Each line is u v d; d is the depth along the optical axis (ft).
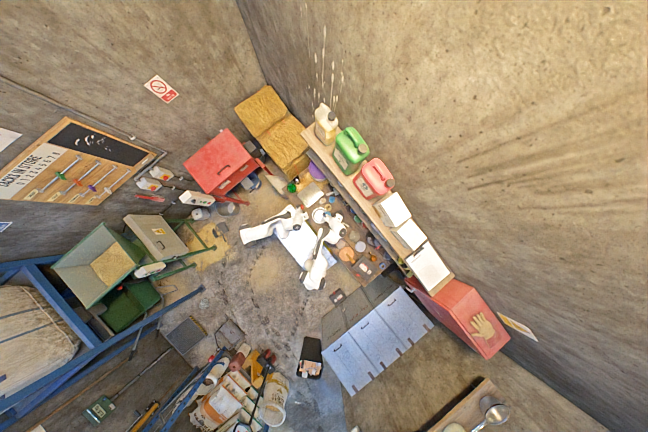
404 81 1.513
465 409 3.305
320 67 2.375
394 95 1.712
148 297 6.543
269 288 8.330
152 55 2.814
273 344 8.354
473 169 1.547
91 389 5.250
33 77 2.154
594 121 0.793
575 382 2.321
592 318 1.480
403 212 2.788
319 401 8.504
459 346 4.820
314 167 5.062
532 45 0.797
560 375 2.532
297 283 8.406
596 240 1.096
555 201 1.158
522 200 1.351
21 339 3.344
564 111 0.855
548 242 1.389
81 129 2.884
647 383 1.418
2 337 3.179
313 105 3.462
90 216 4.430
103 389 5.453
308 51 2.330
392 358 5.607
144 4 2.313
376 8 1.261
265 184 8.291
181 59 3.139
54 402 4.564
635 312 1.160
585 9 0.627
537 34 0.763
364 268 5.418
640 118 0.683
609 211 0.953
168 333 7.809
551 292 1.687
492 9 0.822
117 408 5.420
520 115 1.017
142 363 6.731
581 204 1.045
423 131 1.730
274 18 2.405
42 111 2.444
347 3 1.412
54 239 4.200
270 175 6.813
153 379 6.670
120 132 3.351
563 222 1.198
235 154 5.058
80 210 4.102
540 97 0.895
